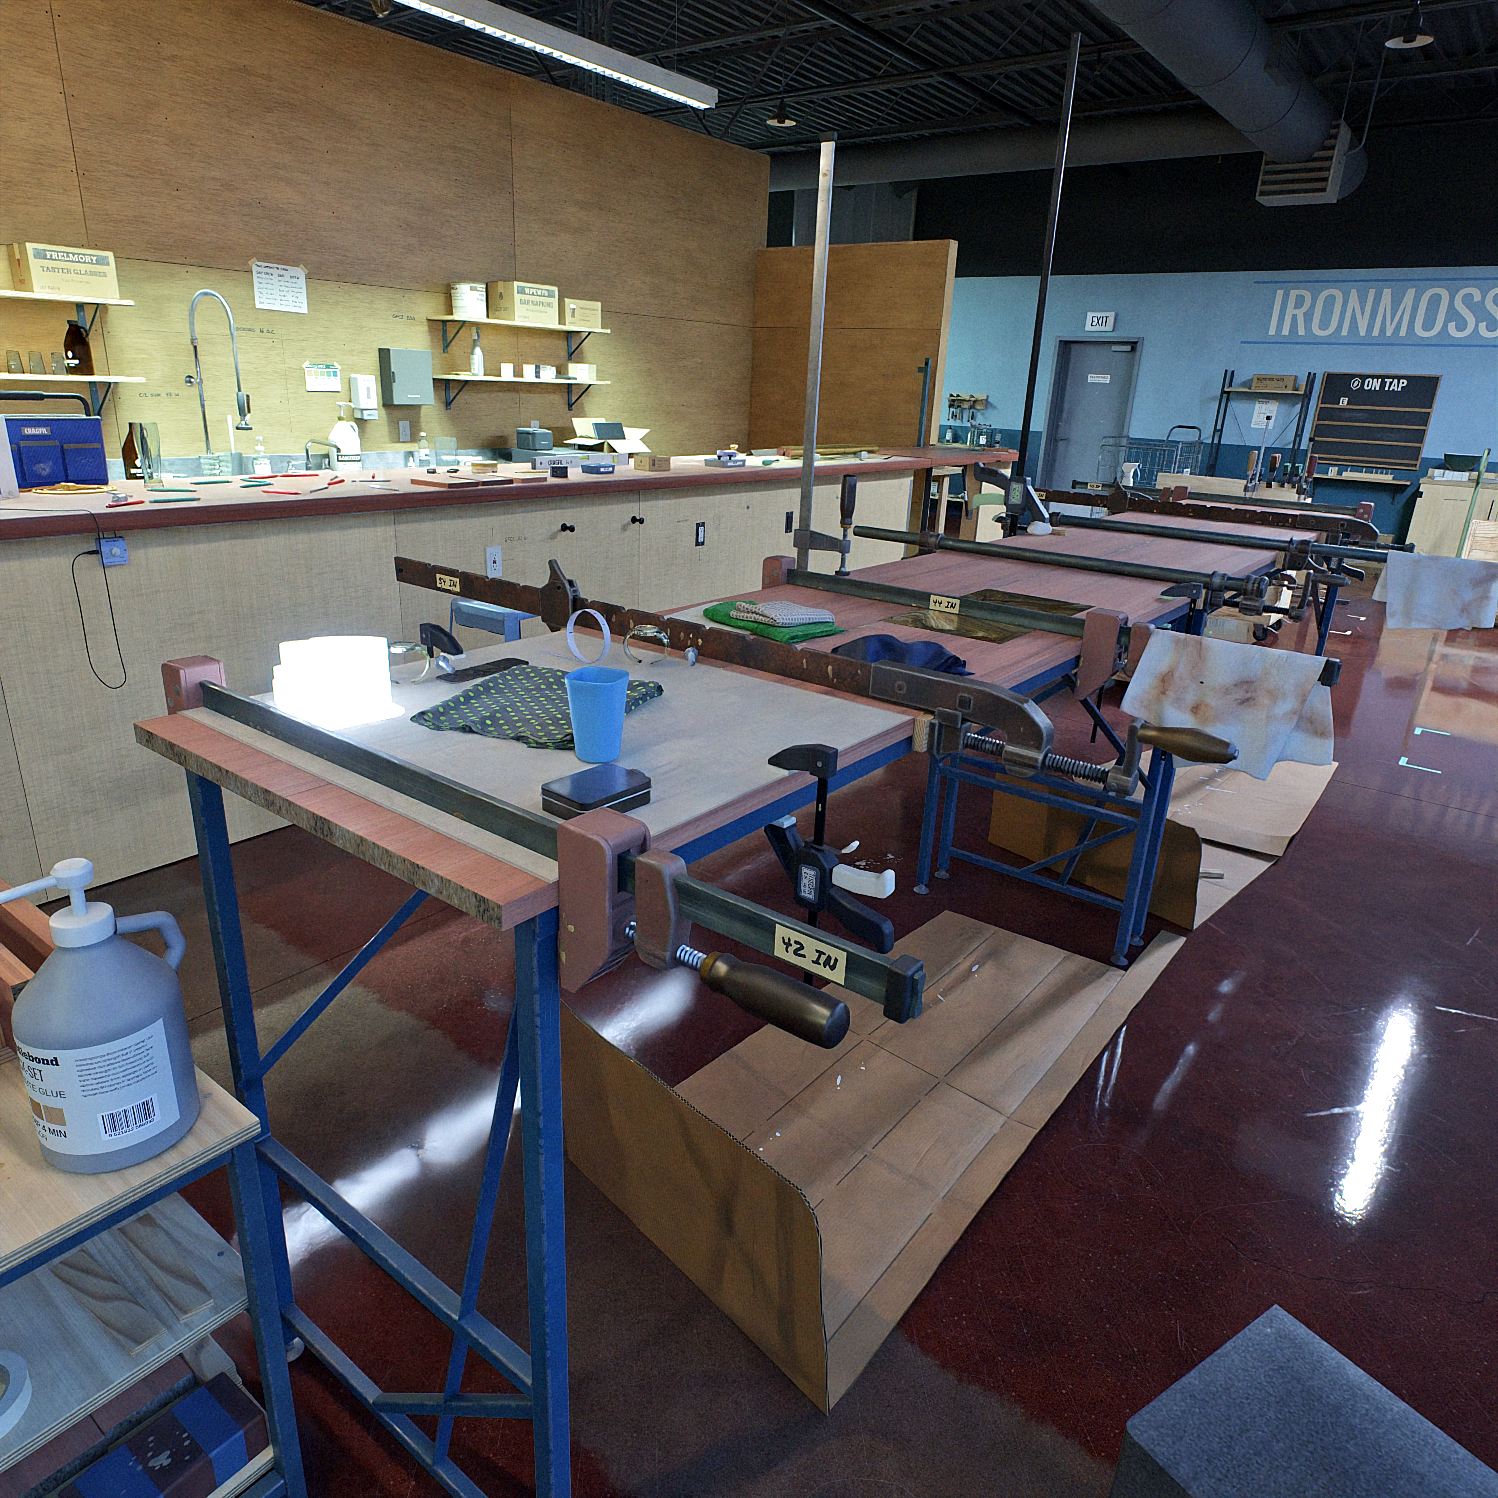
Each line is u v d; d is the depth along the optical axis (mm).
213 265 4968
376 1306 1717
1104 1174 2082
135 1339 1146
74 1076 995
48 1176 1036
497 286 6131
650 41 8919
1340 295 9987
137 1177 1040
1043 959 2844
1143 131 7809
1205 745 1174
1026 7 7663
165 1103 1059
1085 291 11402
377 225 5570
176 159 4735
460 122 5810
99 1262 1251
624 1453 1501
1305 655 1670
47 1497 1231
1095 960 2870
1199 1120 2251
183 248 4846
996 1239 1910
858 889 1142
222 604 3103
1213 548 3119
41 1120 1021
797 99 8694
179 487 3251
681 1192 1704
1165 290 10911
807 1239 1449
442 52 5626
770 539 5249
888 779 4122
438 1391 1580
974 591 2281
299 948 2750
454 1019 2481
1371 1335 1748
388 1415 1426
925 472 7644
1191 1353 1700
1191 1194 2040
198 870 3141
